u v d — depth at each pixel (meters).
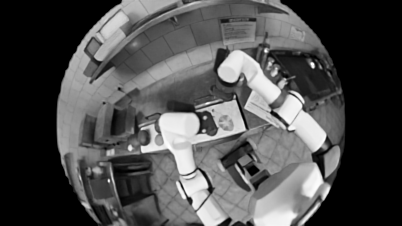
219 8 0.332
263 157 1.244
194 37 0.552
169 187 1.461
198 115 0.327
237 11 0.342
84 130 0.565
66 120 0.398
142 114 0.804
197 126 0.278
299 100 0.213
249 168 0.691
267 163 1.200
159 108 0.765
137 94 0.972
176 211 1.292
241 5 0.284
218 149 1.460
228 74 0.262
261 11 0.277
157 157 1.679
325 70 0.378
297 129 0.233
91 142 0.637
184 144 0.320
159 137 0.699
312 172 0.126
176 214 1.271
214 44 0.633
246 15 0.364
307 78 0.530
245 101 0.645
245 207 1.072
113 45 0.246
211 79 0.715
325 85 0.422
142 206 1.004
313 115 1.096
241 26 0.464
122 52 0.470
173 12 0.211
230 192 1.219
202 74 0.752
